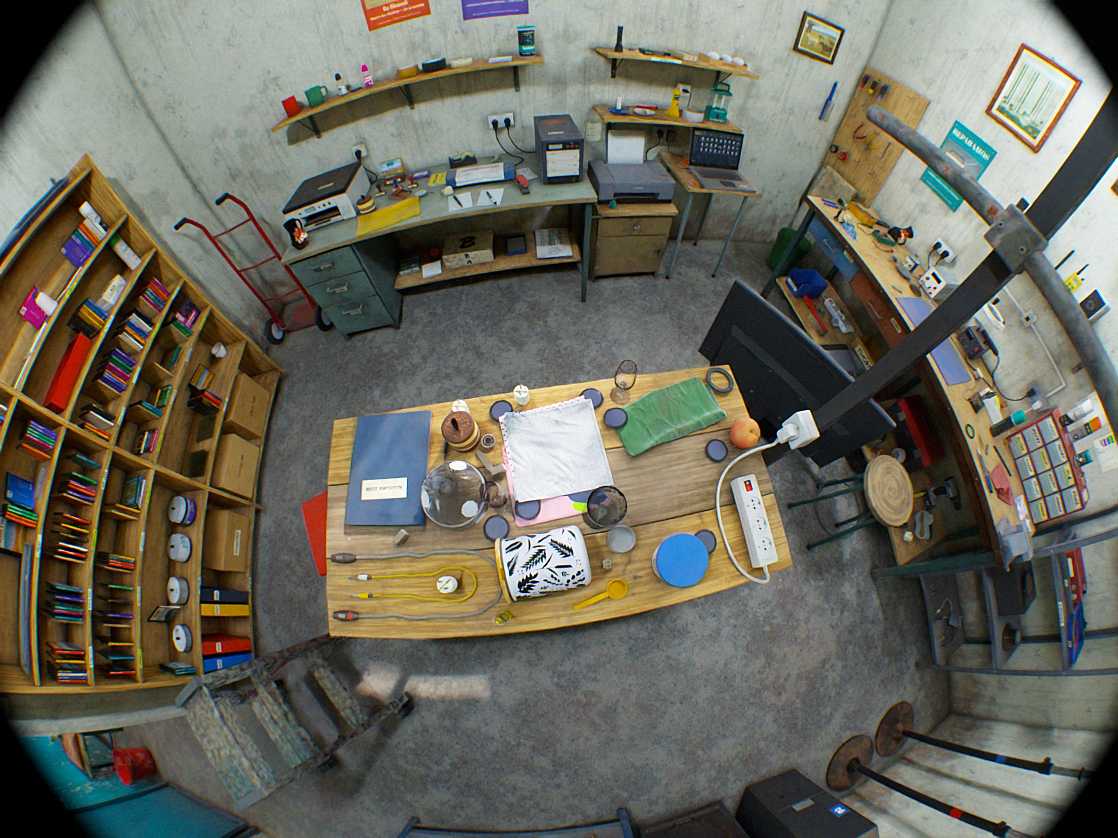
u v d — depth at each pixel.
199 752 0.757
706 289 2.141
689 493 0.812
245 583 1.215
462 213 1.354
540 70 1.212
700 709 1.134
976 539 1.022
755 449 0.780
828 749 0.951
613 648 1.276
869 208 1.479
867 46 0.864
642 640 1.288
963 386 0.898
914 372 1.454
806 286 1.752
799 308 1.816
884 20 0.667
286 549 1.403
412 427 0.866
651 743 1.075
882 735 0.910
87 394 0.587
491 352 1.905
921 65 0.663
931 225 1.094
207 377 1.306
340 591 0.694
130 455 0.694
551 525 0.782
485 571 0.734
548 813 0.918
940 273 1.019
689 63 1.051
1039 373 0.662
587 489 0.813
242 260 1.635
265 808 0.704
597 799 0.953
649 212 1.656
